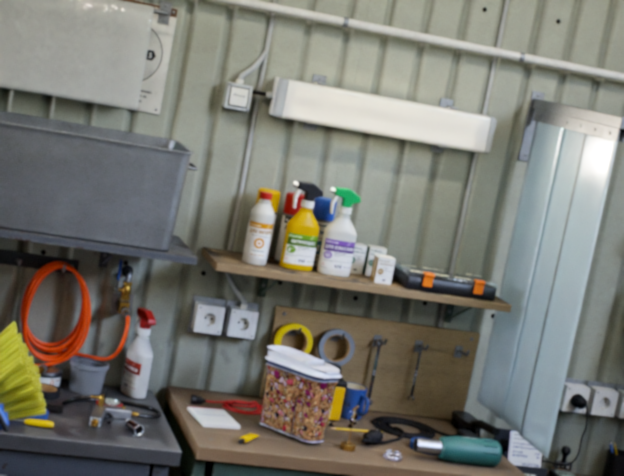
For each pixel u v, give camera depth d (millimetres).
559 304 4330
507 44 4125
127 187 3609
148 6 3767
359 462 3668
